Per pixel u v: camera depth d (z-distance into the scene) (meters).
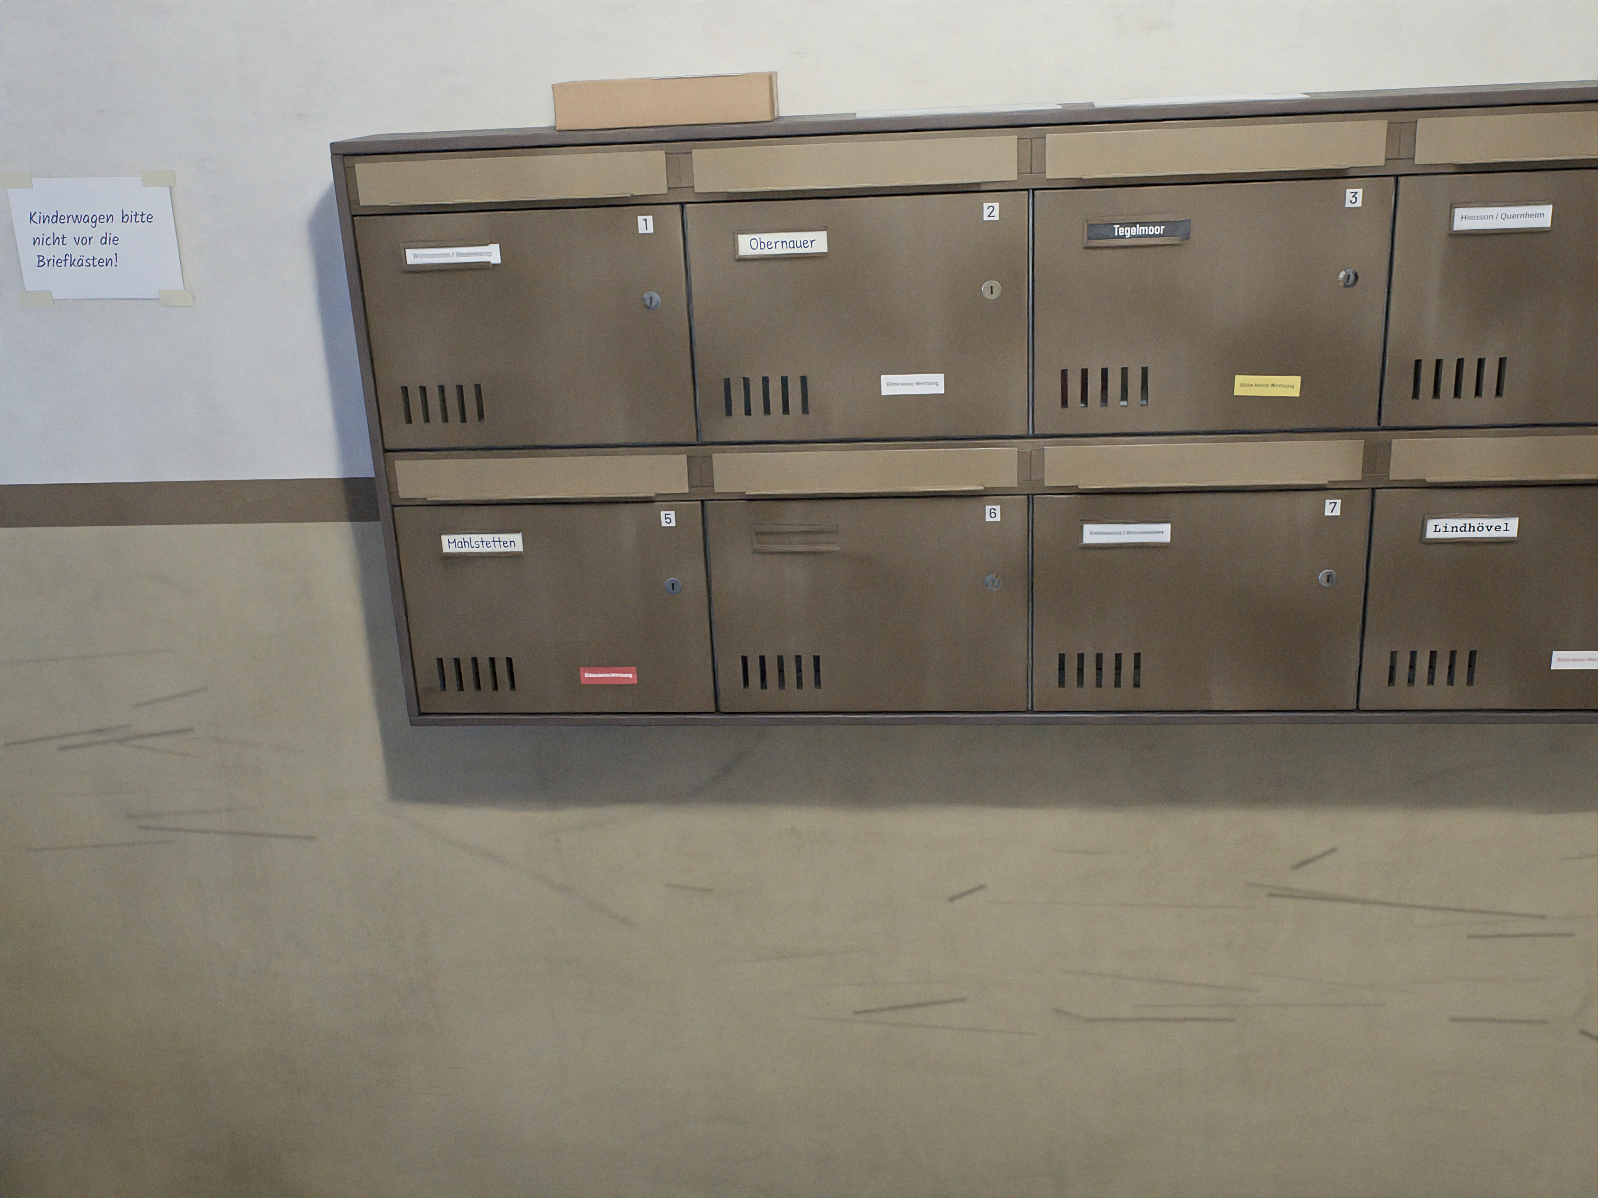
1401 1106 2.225
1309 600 1.838
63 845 2.300
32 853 2.310
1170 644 1.872
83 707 2.220
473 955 2.294
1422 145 1.657
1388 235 1.695
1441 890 2.108
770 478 1.848
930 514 1.848
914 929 2.207
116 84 1.926
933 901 2.190
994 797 2.128
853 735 2.118
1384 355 1.745
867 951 2.227
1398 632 1.840
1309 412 1.766
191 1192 2.494
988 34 1.809
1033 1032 2.244
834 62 1.835
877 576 1.880
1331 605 1.837
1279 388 1.760
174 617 2.159
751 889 2.212
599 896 2.240
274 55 1.895
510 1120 2.386
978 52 1.816
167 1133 2.459
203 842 2.275
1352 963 2.158
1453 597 1.820
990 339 1.774
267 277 1.987
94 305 2.022
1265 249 1.712
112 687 2.205
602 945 2.267
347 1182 2.456
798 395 1.817
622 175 1.749
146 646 2.178
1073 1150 2.304
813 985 2.254
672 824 2.190
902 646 1.907
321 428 2.047
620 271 1.789
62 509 2.122
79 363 2.050
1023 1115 2.292
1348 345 1.737
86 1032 2.409
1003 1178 2.332
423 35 1.871
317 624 2.141
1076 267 1.738
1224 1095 2.247
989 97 1.831
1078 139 1.689
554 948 2.276
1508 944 2.125
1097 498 1.822
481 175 1.764
